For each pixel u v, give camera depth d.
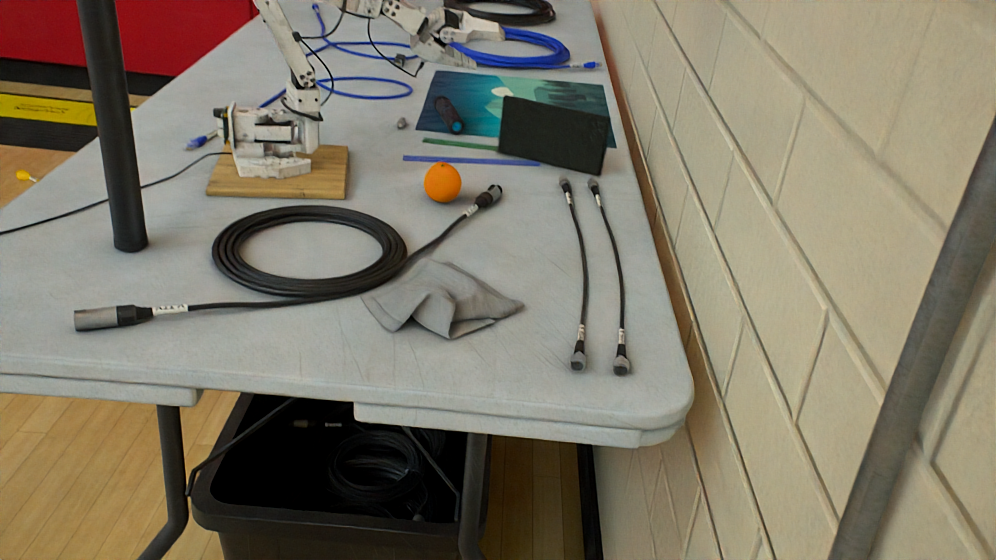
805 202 0.648
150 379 0.765
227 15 3.327
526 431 0.772
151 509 1.589
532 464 1.763
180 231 0.984
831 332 0.579
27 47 3.437
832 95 0.619
